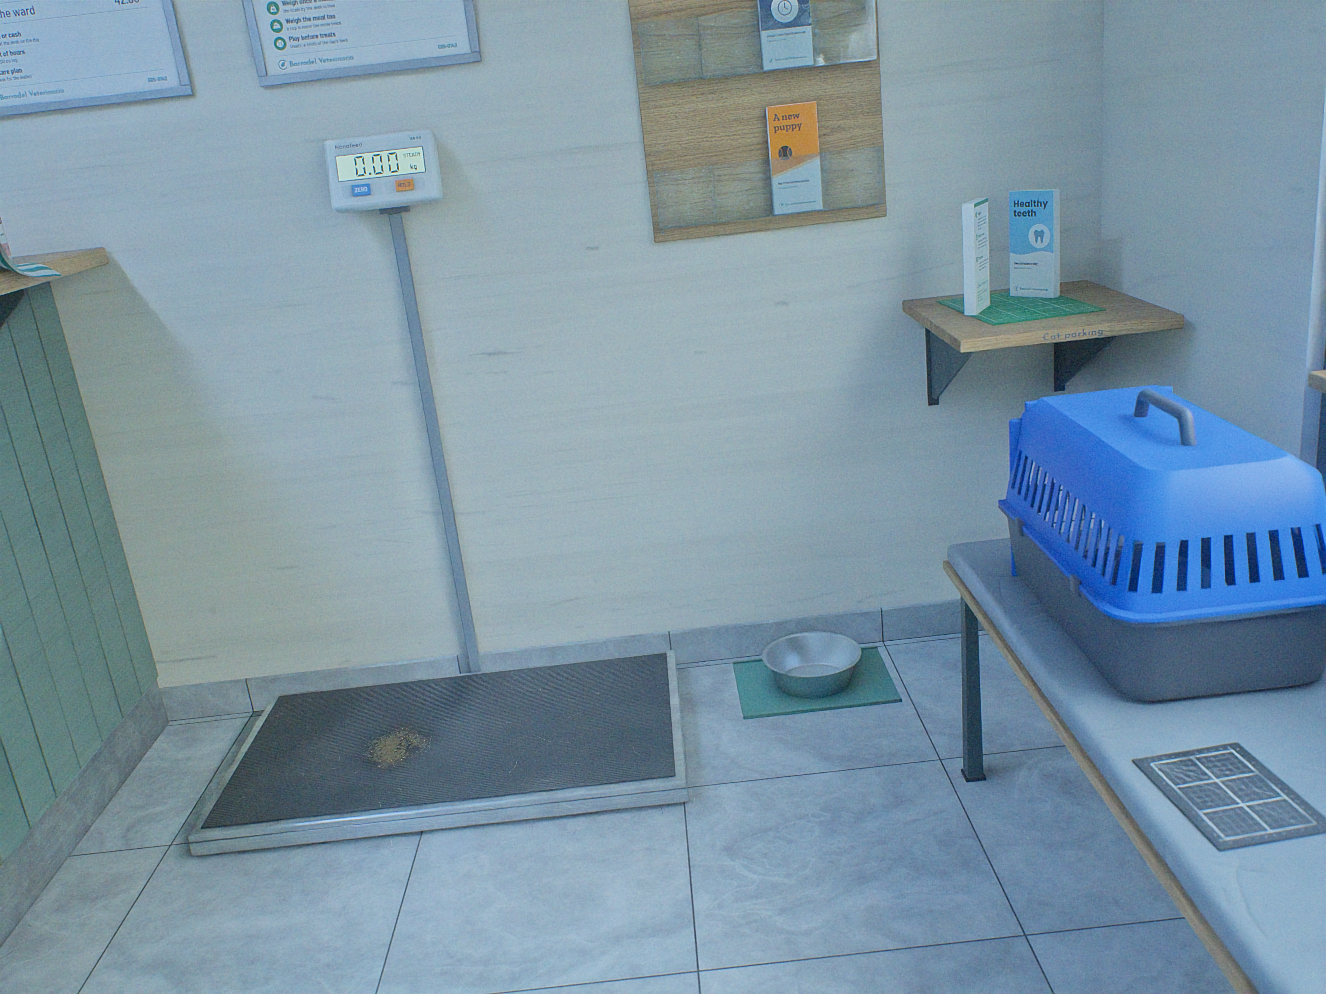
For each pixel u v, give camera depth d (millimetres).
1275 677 1455
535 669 2635
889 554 2655
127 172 2340
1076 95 2348
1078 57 2325
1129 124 2241
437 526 2601
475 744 2343
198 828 2166
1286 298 1758
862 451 2575
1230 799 1266
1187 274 2071
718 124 2334
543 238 2407
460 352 2477
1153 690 1457
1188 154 2017
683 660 2714
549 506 2594
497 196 2377
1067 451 1610
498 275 2428
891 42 2306
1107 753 1383
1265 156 1772
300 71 2284
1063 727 1512
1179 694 1460
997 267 2454
